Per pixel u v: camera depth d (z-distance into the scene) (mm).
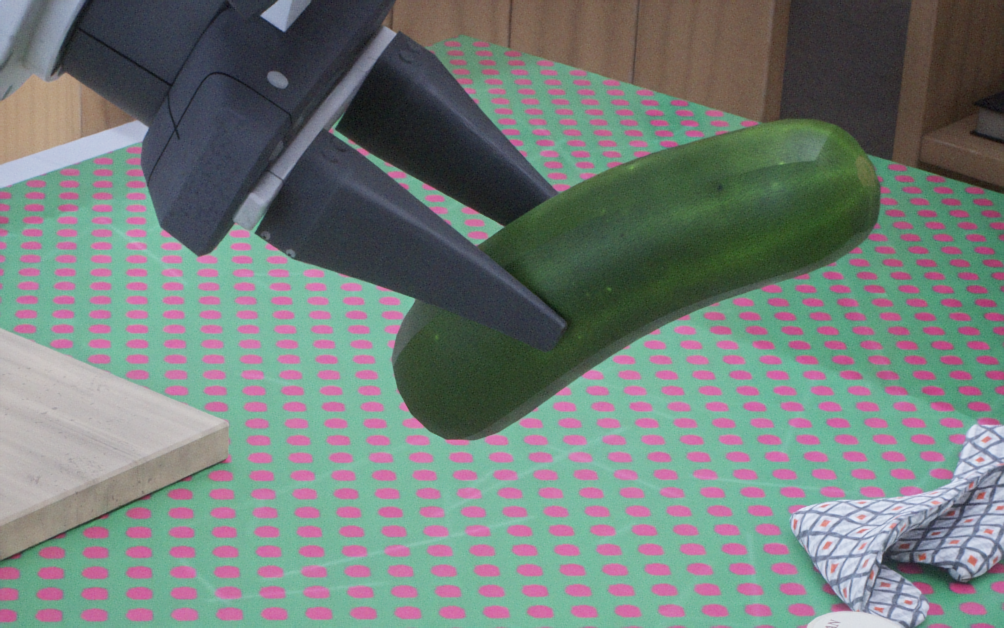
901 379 1315
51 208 1454
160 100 763
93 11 754
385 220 747
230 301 1361
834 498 1206
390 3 806
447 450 1230
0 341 1265
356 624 1095
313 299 1367
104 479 1156
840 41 2559
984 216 1500
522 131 1583
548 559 1148
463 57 1690
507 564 1143
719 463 1231
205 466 1202
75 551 1137
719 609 1118
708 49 2017
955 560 1139
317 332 1333
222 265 1399
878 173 1549
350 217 745
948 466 1237
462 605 1112
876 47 2536
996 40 2107
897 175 1548
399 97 798
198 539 1150
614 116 1611
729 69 2011
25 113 2499
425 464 1218
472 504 1187
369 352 1316
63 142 2481
